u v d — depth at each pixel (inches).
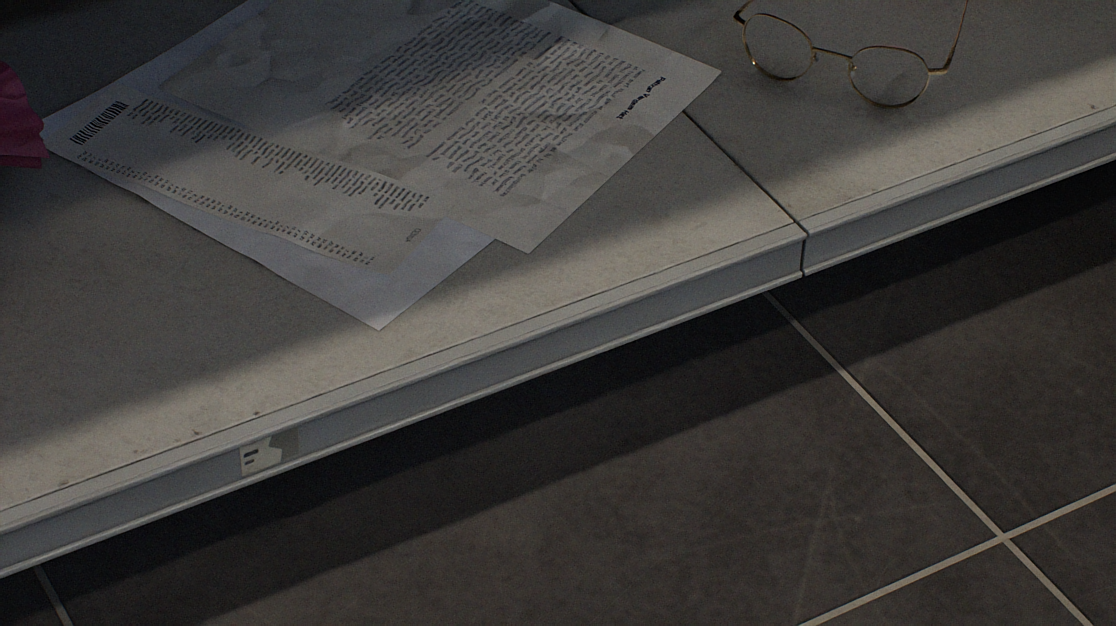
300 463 47.97
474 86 55.99
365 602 50.79
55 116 54.44
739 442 54.83
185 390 47.77
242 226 51.83
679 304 51.44
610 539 52.37
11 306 49.65
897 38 58.04
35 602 50.60
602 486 53.64
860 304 58.72
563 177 53.38
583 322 50.12
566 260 51.19
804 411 55.68
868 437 55.05
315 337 49.09
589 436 54.89
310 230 51.65
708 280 51.46
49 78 56.03
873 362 57.06
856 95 56.15
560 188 53.07
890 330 57.98
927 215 54.19
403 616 50.50
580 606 50.82
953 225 61.22
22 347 48.67
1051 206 61.92
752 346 57.43
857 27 58.38
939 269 59.83
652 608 50.82
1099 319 58.46
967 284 59.40
